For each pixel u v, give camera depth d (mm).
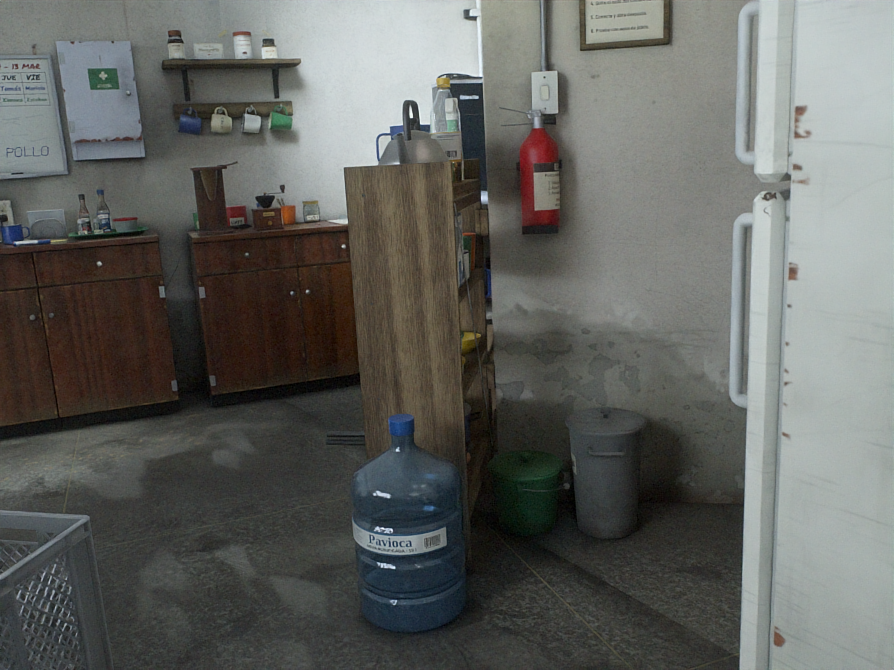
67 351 3453
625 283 2381
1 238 3635
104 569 2281
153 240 3477
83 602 1668
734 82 2210
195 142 3855
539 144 2224
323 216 4143
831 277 965
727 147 2250
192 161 3866
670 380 2423
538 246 2400
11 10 3488
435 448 2079
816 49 934
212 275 3614
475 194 2323
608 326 2418
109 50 3518
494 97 2325
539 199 2251
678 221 2317
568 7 2238
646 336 2406
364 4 4021
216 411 3699
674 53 2219
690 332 2382
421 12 4131
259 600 2075
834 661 1049
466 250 2271
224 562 2284
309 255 3746
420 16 4133
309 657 1824
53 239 3590
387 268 1993
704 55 2207
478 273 2371
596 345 2437
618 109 2276
